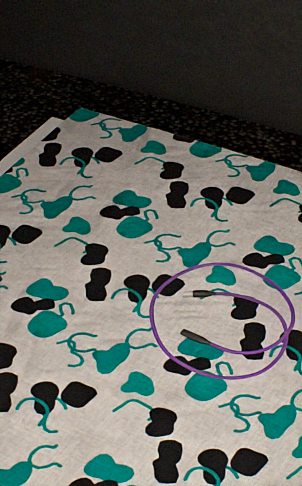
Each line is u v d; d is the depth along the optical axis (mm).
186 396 945
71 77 2801
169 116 2625
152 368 975
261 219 1155
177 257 1105
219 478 863
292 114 2466
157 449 893
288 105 2433
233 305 1044
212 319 1028
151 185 1210
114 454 889
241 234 1135
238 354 988
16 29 2677
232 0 2096
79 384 959
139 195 1195
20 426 916
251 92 2454
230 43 2276
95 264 1098
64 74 2816
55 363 982
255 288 1064
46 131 1312
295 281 1071
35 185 1214
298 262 1095
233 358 984
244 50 2278
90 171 1235
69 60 2724
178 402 939
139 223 1153
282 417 920
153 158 1254
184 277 1080
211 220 1155
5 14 2617
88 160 1253
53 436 907
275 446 892
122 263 1099
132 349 996
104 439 903
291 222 1150
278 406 932
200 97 2600
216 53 2348
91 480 864
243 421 918
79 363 982
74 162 1251
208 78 2484
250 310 1037
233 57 2331
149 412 930
